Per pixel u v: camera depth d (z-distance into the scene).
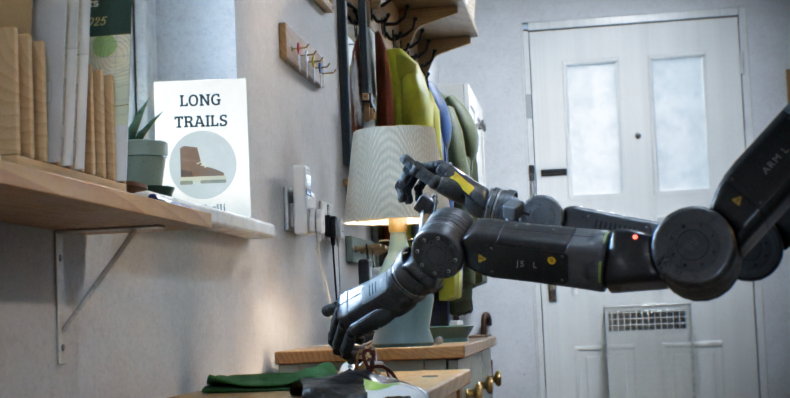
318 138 3.302
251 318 2.558
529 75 6.194
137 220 1.527
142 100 2.497
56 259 1.624
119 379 1.828
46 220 1.478
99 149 1.361
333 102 3.528
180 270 2.127
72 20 1.283
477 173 5.158
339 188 3.552
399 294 1.845
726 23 6.059
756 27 6.030
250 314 2.552
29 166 1.177
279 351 2.647
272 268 2.750
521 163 6.178
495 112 6.211
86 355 1.713
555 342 6.113
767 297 5.959
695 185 6.075
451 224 1.795
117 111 1.415
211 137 2.450
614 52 6.138
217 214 2.153
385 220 2.795
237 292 2.466
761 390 5.942
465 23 5.040
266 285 2.691
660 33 6.107
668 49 6.097
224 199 2.443
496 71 6.221
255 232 2.402
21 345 1.519
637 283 1.706
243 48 2.602
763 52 6.019
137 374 1.901
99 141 1.362
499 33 6.228
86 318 1.719
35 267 1.568
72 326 1.671
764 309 5.958
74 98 1.264
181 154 2.448
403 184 2.275
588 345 6.087
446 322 4.361
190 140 2.450
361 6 3.986
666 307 5.917
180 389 2.096
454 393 2.456
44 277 1.592
